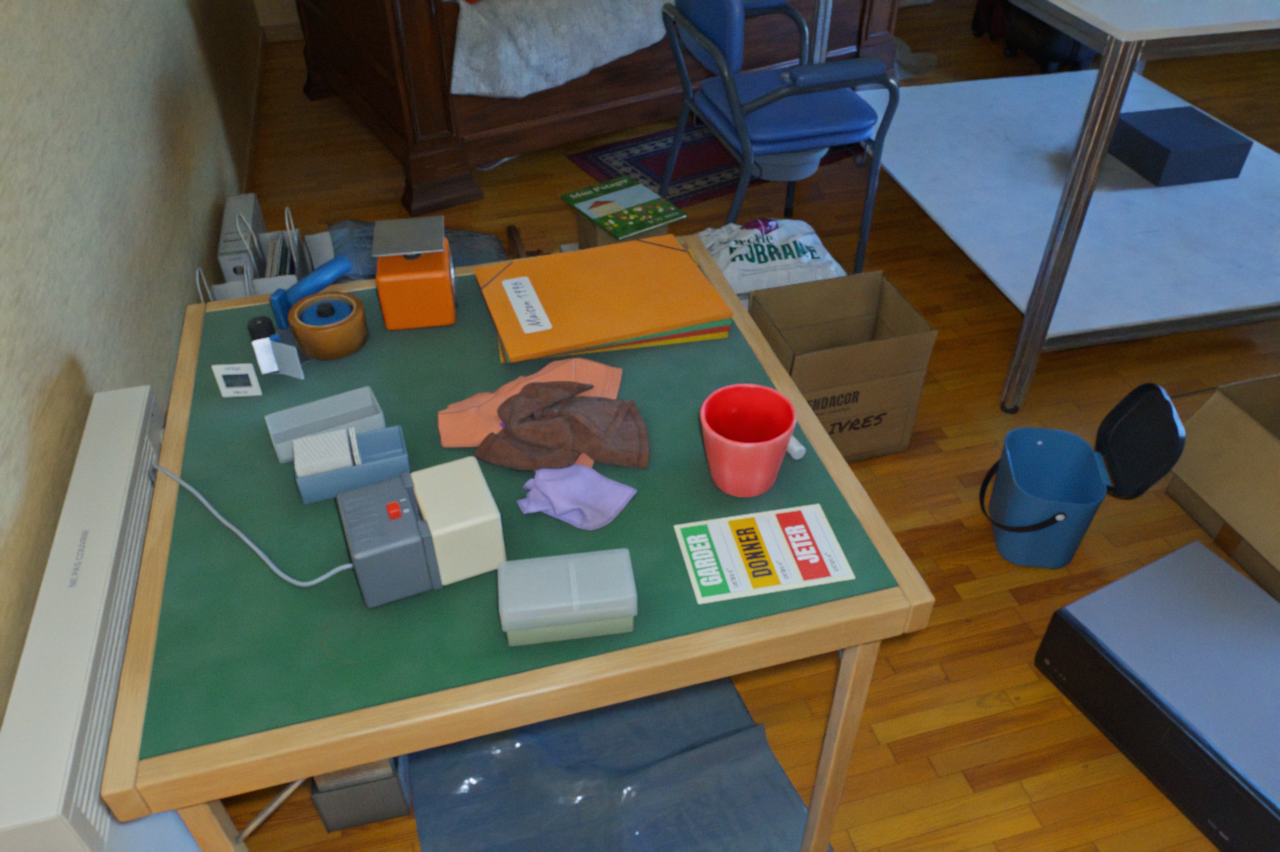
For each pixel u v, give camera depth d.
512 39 2.959
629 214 2.328
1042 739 1.609
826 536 1.036
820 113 2.427
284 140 3.533
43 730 0.948
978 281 2.745
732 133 2.421
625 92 3.280
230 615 0.959
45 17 1.513
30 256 1.287
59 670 1.003
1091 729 1.624
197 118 2.557
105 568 1.113
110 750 0.843
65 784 0.904
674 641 0.931
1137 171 2.757
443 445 1.149
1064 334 2.145
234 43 3.454
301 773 0.867
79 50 1.655
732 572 0.997
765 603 0.968
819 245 2.261
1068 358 2.452
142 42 2.107
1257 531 1.753
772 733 1.620
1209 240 2.455
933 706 1.660
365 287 1.439
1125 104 3.163
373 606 0.960
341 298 1.323
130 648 0.927
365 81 3.211
